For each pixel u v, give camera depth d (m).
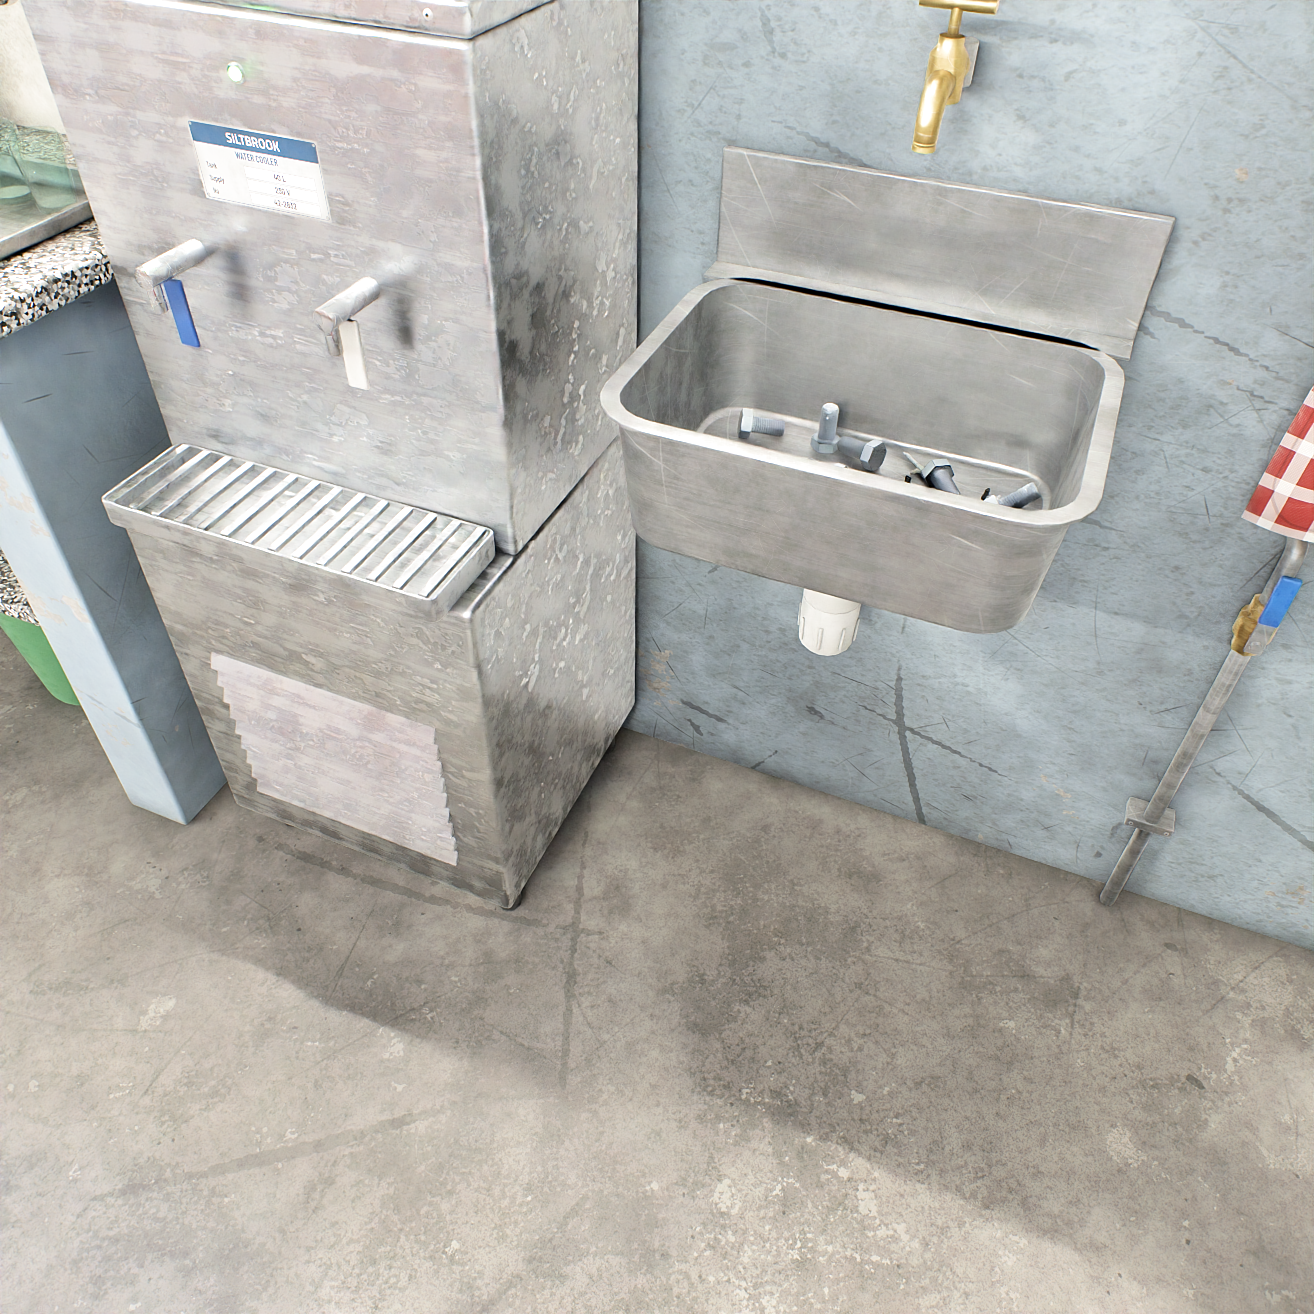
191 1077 1.358
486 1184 1.271
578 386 1.174
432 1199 1.258
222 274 1.053
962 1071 1.384
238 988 1.449
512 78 0.877
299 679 1.284
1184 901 1.560
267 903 1.547
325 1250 1.216
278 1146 1.298
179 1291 1.183
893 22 0.990
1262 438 1.099
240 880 1.574
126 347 1.282
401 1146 1.301
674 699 1.715
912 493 0.871
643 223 1.213
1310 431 0.977
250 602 1.220
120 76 0.950
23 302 1.107
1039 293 1.082
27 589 1.361
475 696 1.167
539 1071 1.373
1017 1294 1.197
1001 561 0.898
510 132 0.897
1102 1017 1.444
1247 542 1.176
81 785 1.698
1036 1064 1.393
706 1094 1.356
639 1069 1.378
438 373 1.026
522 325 1.013
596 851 1.625
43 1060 1.370
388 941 1.506
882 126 1.050
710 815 1.680
